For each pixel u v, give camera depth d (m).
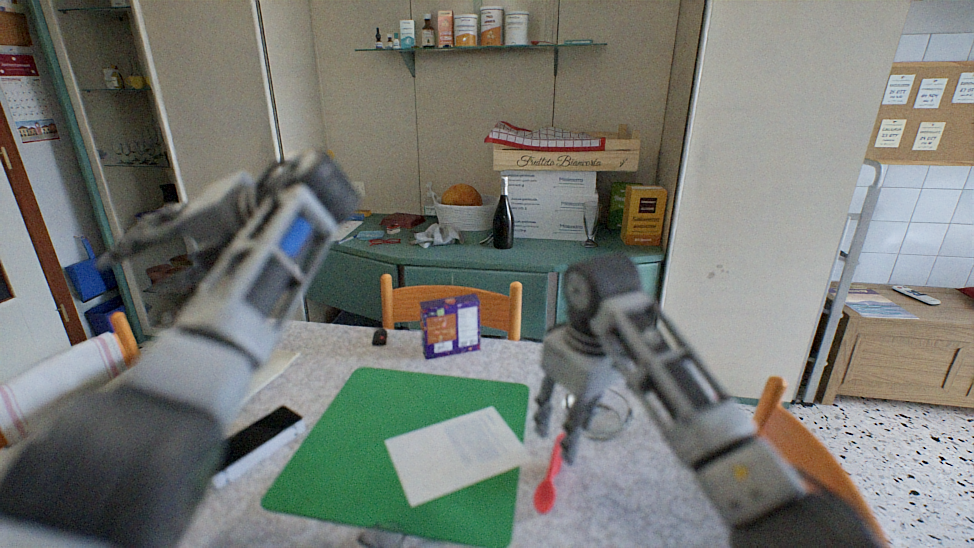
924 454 1.778
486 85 2.158
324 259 2.108
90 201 2.455
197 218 0.481
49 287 2.287
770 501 0.377
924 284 2.123
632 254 1.875
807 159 1.655
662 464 0.753
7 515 0.234
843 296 1.843
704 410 0.433
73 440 0.252
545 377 0.629
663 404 0.463
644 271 1.884
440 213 2.190
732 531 0.385
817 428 1.916
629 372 0.493
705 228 1.809
